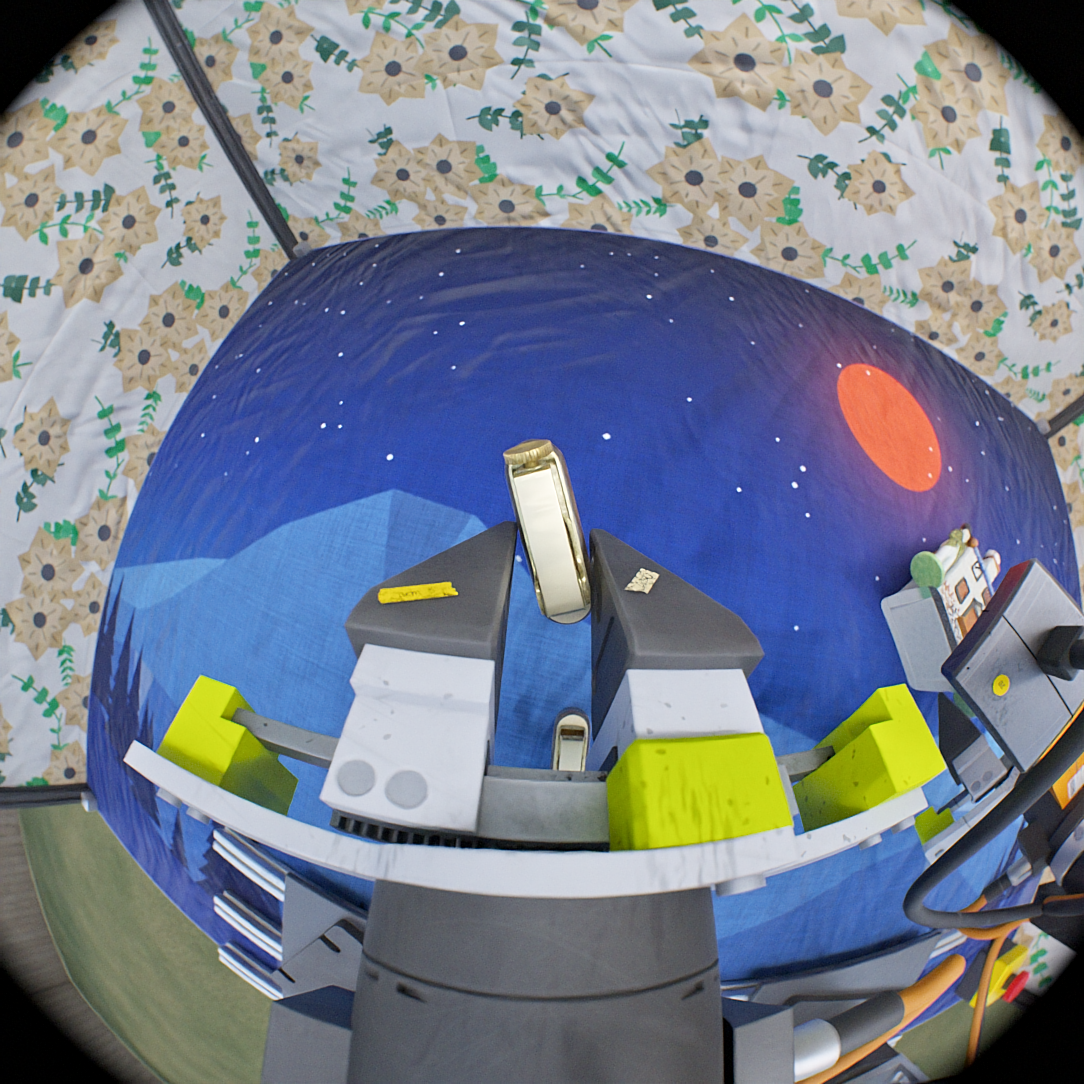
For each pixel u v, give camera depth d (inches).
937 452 8.67
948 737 4.26
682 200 10.48
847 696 7.05
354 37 4.33
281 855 6.90
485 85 7.08
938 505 8.12
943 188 4.01
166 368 11.27
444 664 2.33
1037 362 6.06
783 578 8.17
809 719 7.06
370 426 10.60
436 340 11.47
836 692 7.14
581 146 9.30
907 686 6.78
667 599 2.97
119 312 7.66
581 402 10.13
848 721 2.41
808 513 8.59
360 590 9.07
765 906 5.55
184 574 9.85
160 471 11.64
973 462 8.36
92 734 8.15
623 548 4.00
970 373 9.65
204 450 11.47
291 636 8.86
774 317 10.82
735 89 5.23
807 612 7.85
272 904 6.29
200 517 10.47
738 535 8.62
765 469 9.07
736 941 5.28
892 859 5.11
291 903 5.58
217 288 12.20
